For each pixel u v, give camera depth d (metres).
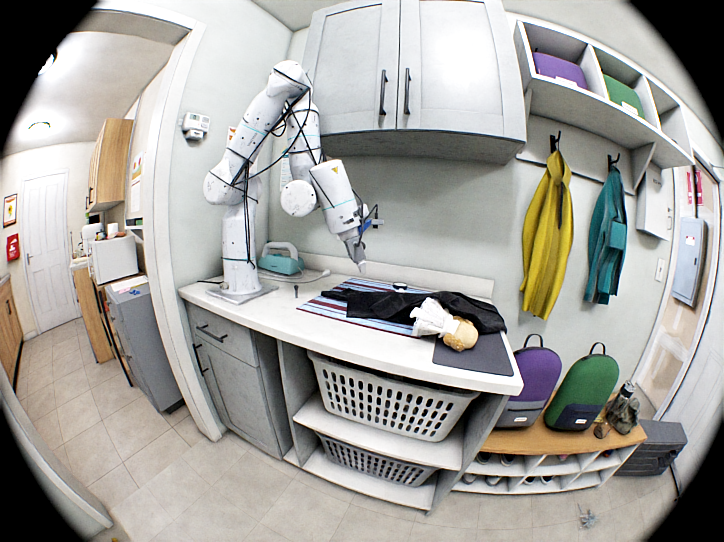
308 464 0.860
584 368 0.563
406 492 0.738
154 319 0.945
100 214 1.738
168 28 0.289
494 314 0.730
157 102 0.502
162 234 0.652
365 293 0.729
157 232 0.629
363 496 0.789
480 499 0.710
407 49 0.507
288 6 0.619
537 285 0.770
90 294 1.025
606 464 0.453
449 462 0.570
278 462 0.922
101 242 0.839
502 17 0.338
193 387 0.836
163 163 0.577
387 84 0.569
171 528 0.339
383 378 0.617
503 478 0.756
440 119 0.552
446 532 0.568
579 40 0.250
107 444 0.531
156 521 0.325
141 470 0.540
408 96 0.528
